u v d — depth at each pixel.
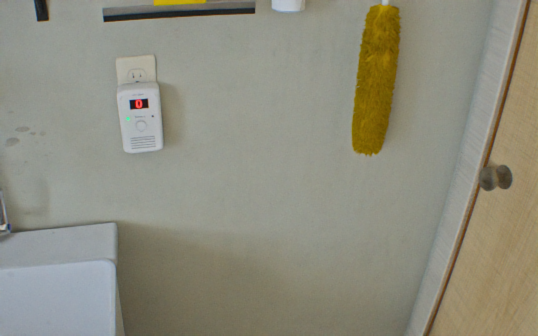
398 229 1.179
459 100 1.011
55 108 0.818
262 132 0.943
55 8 0.728
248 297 1.183
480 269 1.045
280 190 1.028
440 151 1.076
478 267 1.052
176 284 1.106
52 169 0.878
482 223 1.027
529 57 0.828
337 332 1.350
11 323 0.875
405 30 0.893
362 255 1.198
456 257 1.142
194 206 0.999
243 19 0.814
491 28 0.898
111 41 0.780
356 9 0.849
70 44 0.765
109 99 0.834
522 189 0.889
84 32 0.761
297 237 1.112
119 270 1.045
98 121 0.851
